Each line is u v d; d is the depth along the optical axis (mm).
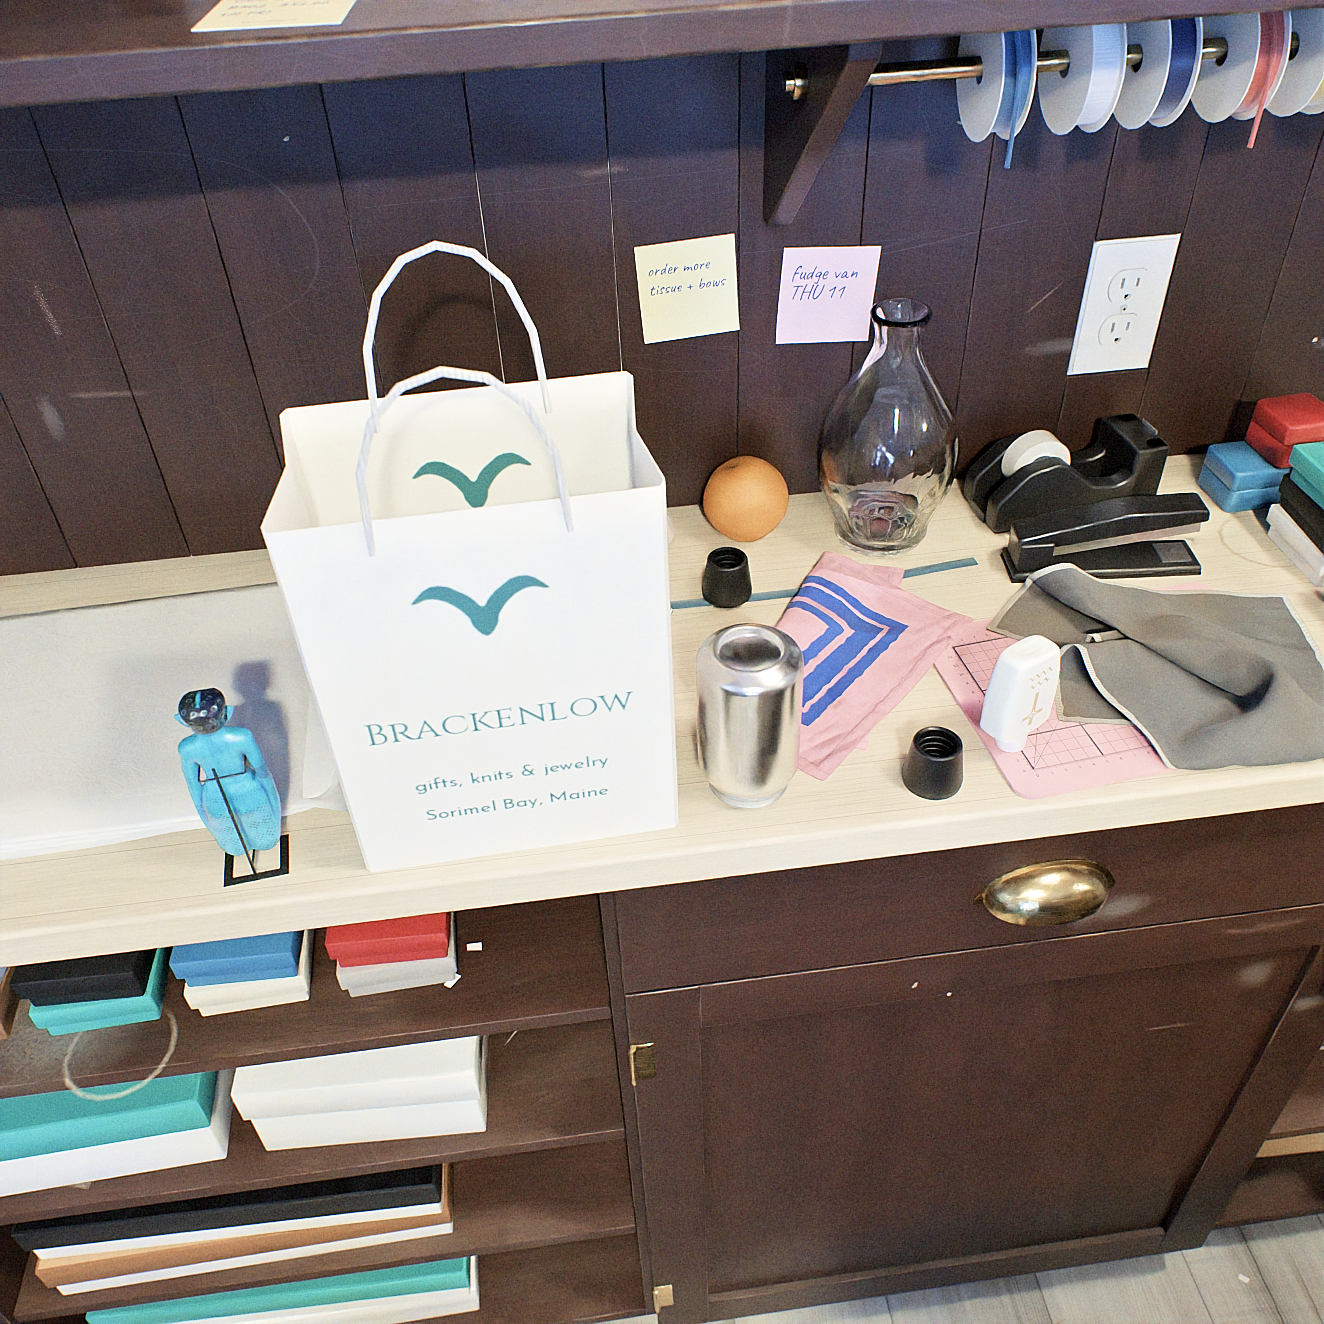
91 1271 1109
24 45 550
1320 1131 1226
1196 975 967
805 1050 965
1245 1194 1356
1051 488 975
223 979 904
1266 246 955
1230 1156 1179
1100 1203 1232
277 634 911
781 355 963
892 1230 1210
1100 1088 1070
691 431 998
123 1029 922
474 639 638
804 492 1052
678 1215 1110
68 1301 1134
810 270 919
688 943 839
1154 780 780
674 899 804
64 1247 1094
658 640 660
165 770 803
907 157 873
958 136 867
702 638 908
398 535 588
